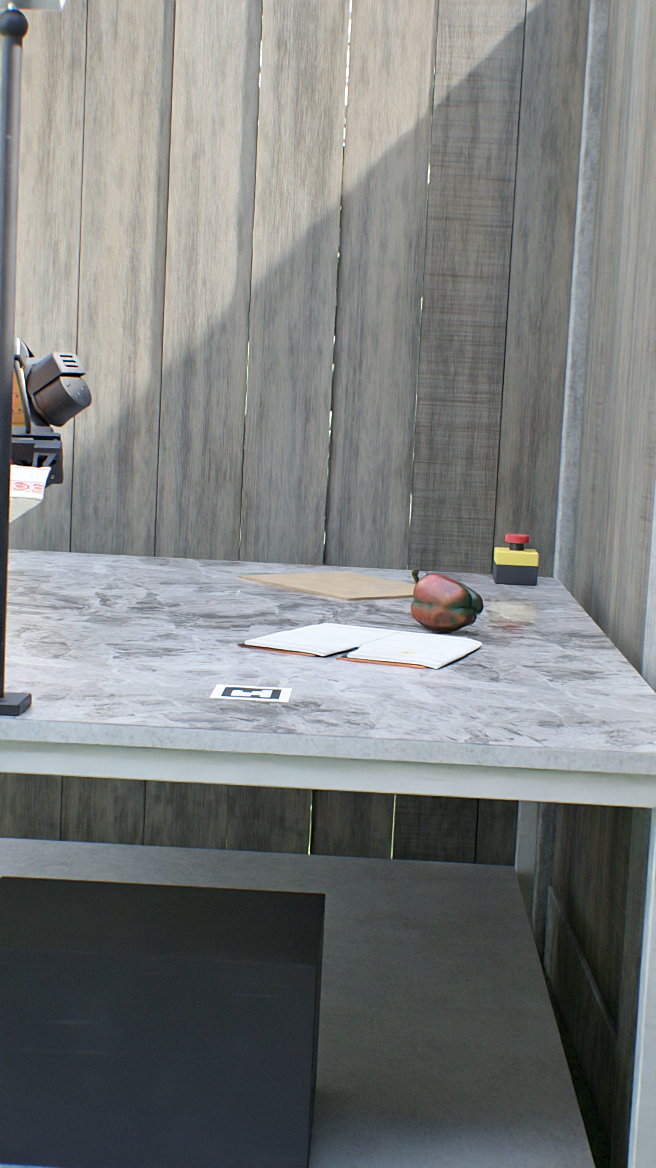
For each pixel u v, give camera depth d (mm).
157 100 3183
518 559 2963
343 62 3168
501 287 3219
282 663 2061
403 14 3168
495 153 3194
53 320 3224
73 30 3169
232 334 3224
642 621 2556
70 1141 1893
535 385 3240
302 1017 1871
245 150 3189
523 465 3255
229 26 3166
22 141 3189
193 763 1684
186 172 3193
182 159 3190
